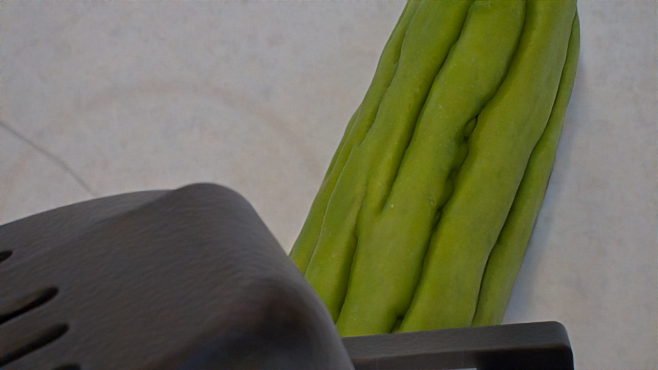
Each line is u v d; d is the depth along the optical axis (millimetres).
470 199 293
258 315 99
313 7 340
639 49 336
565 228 327
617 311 323
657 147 331
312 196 330
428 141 294
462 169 296
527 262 326
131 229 119
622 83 334
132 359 98
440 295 287
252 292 101
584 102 333
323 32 338
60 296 112
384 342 243
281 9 340
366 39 338
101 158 333
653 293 323
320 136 333
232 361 96
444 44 302
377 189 292
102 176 332
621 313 323
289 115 334
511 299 324
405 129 296
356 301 286
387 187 292
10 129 335
